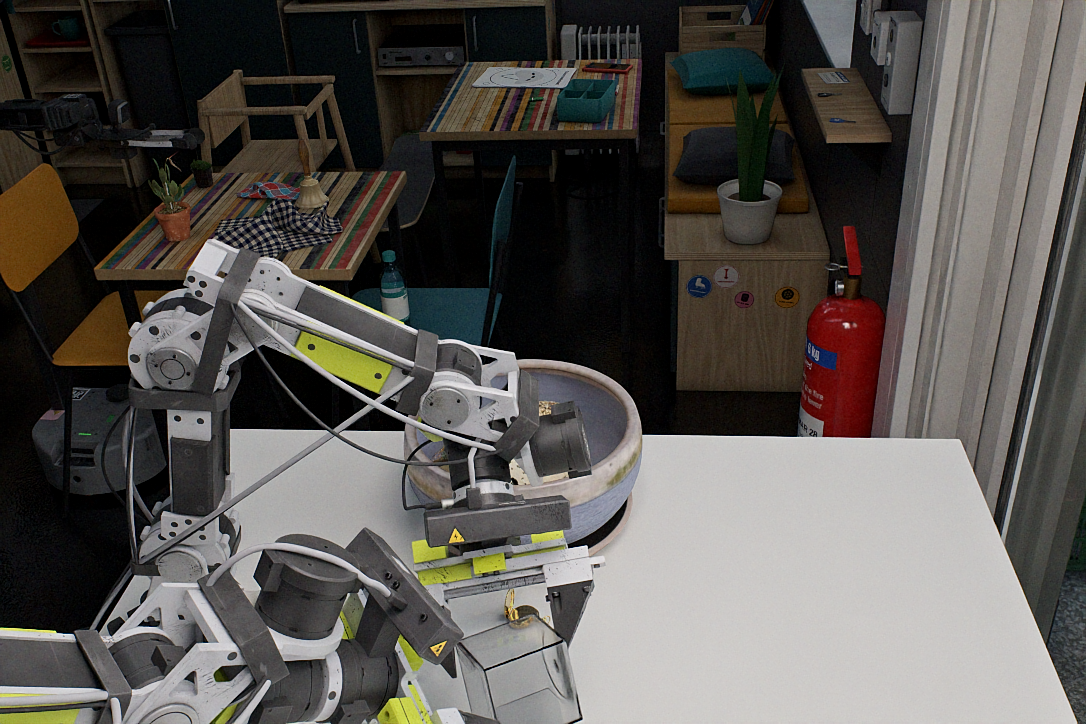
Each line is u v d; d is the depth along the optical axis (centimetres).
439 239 422.4
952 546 123.1
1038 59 148.6
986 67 156.1
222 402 95.7
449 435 93.4
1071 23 142.0
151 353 92.0
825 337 203.6
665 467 138.7
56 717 63.0
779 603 116.6
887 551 122.9
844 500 131.2
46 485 293.5
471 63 365.5
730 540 125.9
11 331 372.7
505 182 244.6
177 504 100.5
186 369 92.5
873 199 235.2
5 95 452.8
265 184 267.7
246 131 375.3
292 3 443.1
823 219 307.8
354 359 92.7
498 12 432.6
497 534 91.3
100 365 259.1
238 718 65.8
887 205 220.5
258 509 135.3
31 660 65.1
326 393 327.5
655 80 483.3
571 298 373.7
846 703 104.4
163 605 72.5
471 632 115.1
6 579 260.9
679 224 312.7
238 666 73.5
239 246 240.7
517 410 95.4
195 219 257.7
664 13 468.0
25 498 288.9
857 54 256.3
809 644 111.3
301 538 75.7
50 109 244.4
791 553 123.4
